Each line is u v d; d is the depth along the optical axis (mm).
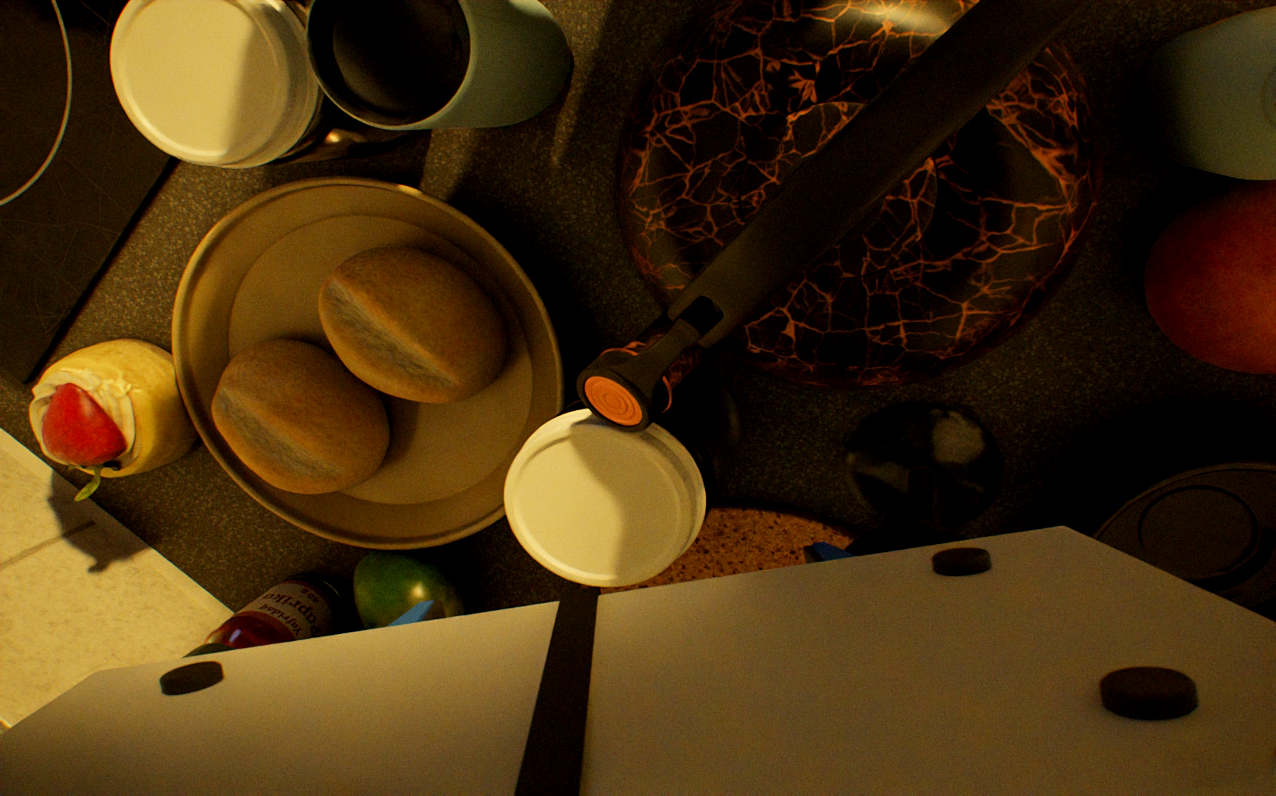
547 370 508
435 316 474
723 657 95
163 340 570
